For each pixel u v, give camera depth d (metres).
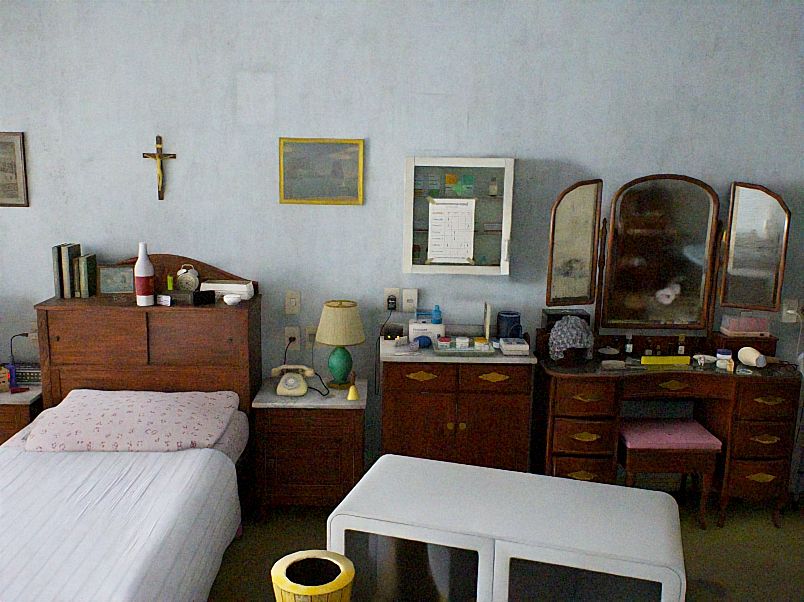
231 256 3.795
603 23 3.615
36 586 2.077
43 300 3.820
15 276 3.795
